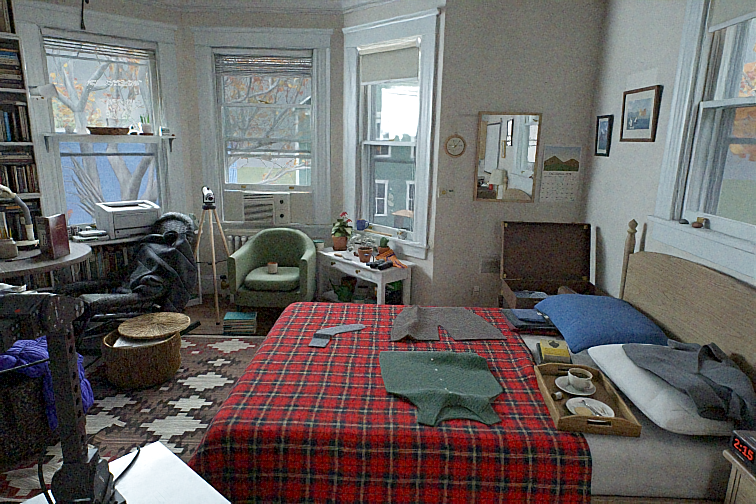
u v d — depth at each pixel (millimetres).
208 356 3411
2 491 2083
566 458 1557
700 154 2353
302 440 1585
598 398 1841
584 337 2236
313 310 2716
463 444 1578
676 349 2042
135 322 3206
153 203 4096
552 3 3383
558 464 1555
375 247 4207
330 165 4464
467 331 2460
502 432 1621
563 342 2215
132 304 3353
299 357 2135
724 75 2268
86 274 3801
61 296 832
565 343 2205
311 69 4290
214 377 3118
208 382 3054
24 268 2790
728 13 2112
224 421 1647
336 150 4438
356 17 4065
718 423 1566
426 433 1608
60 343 895
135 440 2462
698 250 2228
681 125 2386
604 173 3292
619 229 3050
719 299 1998
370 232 4270
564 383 1925
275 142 4482
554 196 3680
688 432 1558
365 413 1714
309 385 1897
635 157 2873
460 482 1562
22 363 2187
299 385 1896
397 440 1586
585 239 3403
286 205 4472
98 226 3986
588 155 3574
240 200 4590
